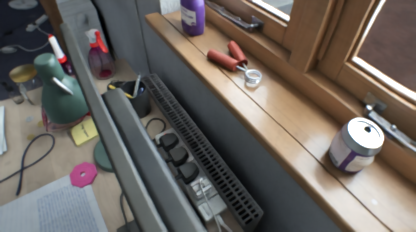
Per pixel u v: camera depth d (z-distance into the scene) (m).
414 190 0.363
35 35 2.502
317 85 0.465
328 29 0.418
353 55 0.418
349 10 0.379
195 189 0.549
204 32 0.674
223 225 0.535
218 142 0.772
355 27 0.382
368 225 0.325
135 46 1.239
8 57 2.212
